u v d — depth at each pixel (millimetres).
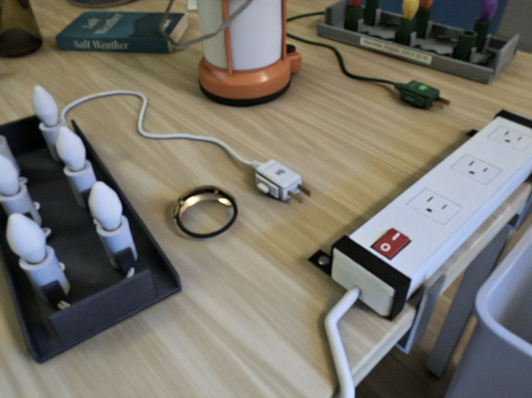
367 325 318
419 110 533
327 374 292
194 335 315
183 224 398
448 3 1221
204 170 455
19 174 449
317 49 667
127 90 585
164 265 347
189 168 458
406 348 364
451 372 1065
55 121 433
